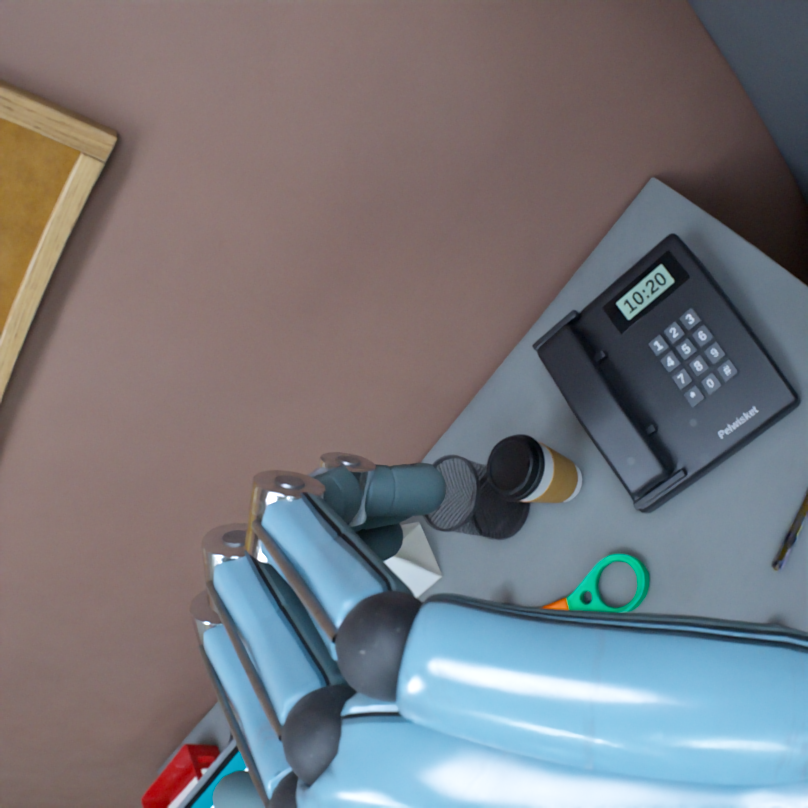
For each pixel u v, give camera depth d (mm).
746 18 521
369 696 92
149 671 959
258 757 116
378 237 642
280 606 125
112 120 462
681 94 674
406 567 784
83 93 437
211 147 513
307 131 541
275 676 109
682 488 607
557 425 744
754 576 542
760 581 537
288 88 508
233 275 601
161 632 905
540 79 596
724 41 611
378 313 704
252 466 769
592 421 617
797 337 566
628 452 599
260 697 110
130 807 1306
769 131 756
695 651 82
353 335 708
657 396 617
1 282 486
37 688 873
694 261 597
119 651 894
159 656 943
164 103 472
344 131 555
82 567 754
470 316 763
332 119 543
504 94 593
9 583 716
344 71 518
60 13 390
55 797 1141
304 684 105
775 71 579
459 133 602
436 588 808
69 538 715
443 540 820
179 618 900
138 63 442
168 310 593
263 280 618
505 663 84
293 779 108
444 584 801
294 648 114
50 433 617
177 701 1054
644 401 625
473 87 576
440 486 168
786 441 552
